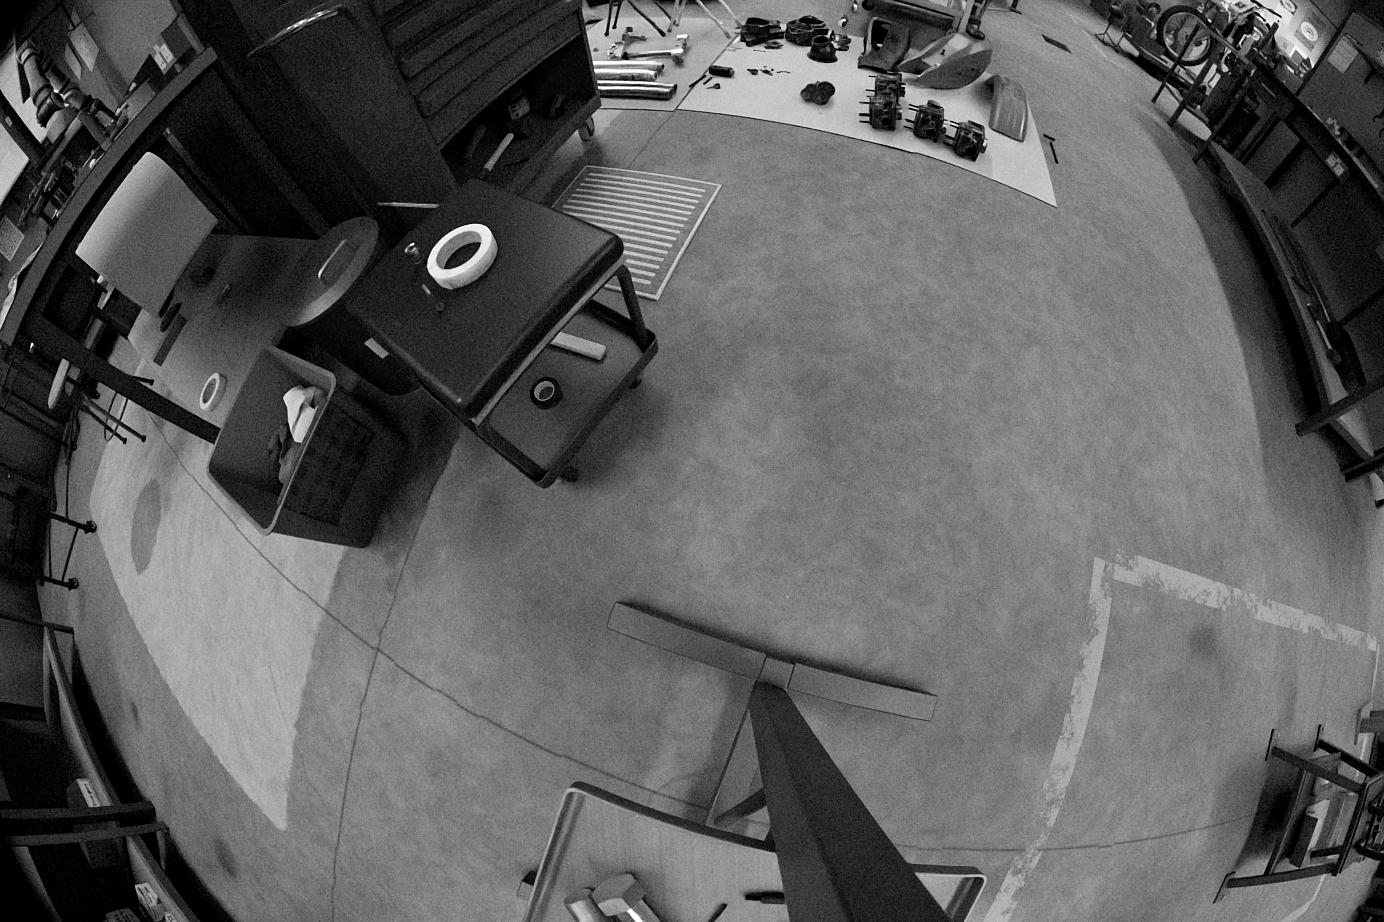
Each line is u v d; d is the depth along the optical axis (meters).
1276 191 1.280
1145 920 0.441
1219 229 1.348
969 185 1.239
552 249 0.582
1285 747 0.549
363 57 0.468
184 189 0.314
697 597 0.821
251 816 0.526
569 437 0.828
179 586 0.743
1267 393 1.006
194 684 0.641
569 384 0.866
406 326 0.542
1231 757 0.594
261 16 0.333
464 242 0.588
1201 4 1.860
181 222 0.335
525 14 0.716
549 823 0.653
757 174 1.217
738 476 0.901
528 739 0.715
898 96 1.339
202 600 0.740
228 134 0.623
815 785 0.269
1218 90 1.355
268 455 0.741
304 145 0.691
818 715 0.743
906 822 0.657
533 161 1.033
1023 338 1.027
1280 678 0.648
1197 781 0.592
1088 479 0.896
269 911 0.390
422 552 0.836
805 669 0.719
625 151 1.268
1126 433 0.939
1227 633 0.733
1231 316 1.127
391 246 1.095
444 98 0.644
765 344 1.005
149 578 0.732
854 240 1.123
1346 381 0.767
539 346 0.578
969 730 0.720
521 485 0.891
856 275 1.080
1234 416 0.966
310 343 1.036
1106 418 0.952
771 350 1.000
